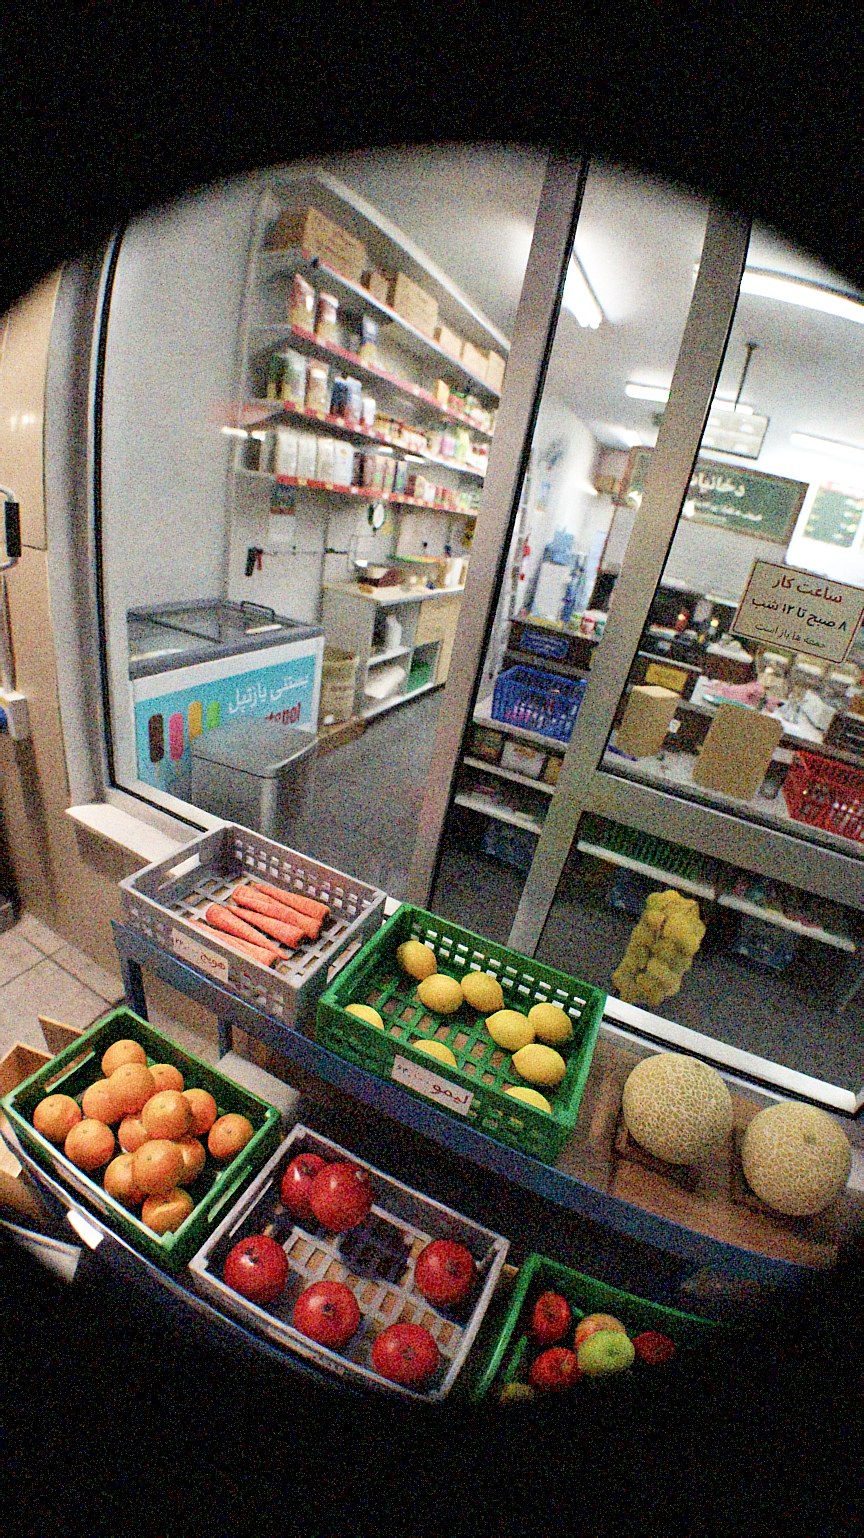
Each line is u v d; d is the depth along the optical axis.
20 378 0.958
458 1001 0.833
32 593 1.144
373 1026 0.702
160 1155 0.694
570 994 0.851
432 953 0.905
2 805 1.530
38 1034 1.351
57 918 1.612
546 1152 0.648
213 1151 0.788
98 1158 0.729
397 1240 0.763
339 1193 0.688
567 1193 0.652
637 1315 0.658
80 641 1.233
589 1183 0.652
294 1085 1.357
